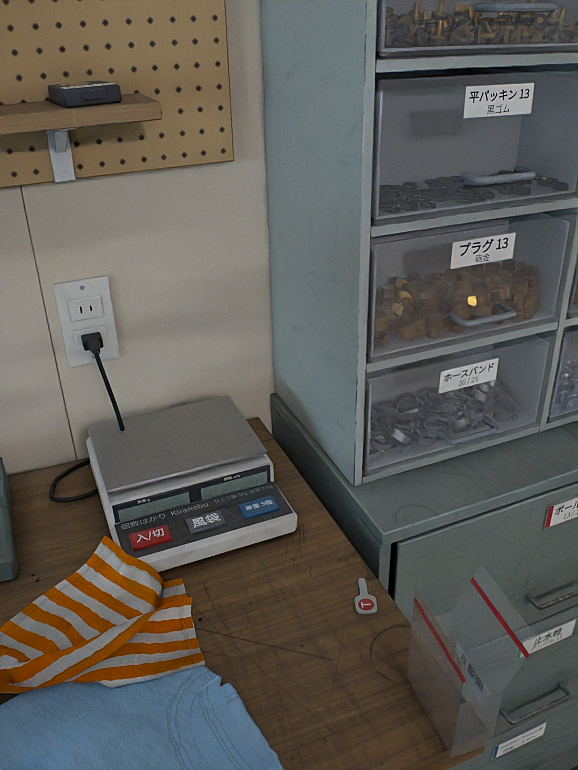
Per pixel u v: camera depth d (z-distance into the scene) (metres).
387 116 0.775
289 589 0.761
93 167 0.807
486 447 0.936
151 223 0.889
